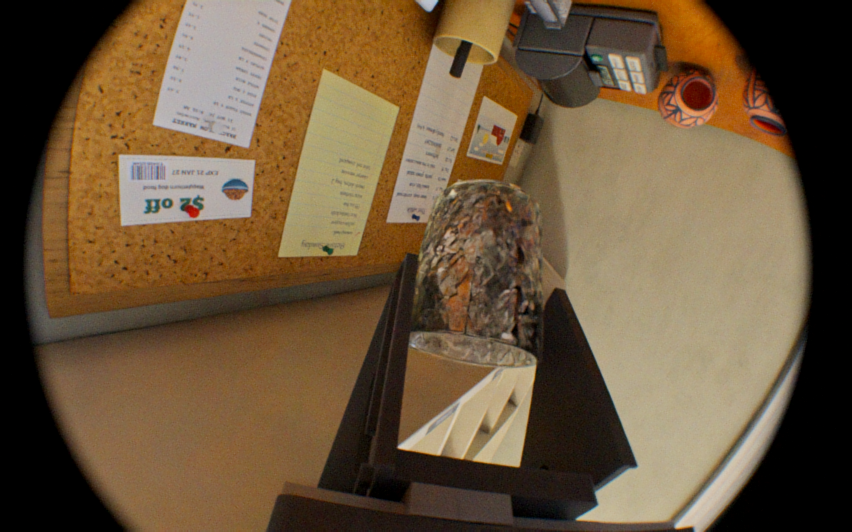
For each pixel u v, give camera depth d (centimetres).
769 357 57.6
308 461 22.9
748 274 59.6
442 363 40.3
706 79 38.6
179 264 28.9
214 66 24.3
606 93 64.7
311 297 46.3
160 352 27.6
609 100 72.0
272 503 19.2
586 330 79.5
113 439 18.8
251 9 24.3
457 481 7.2
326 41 30.6
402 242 54.2
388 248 52.0
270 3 25.1
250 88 27.2
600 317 77.4
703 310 65.0
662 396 70.5
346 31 31.6
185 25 21.4
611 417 8.9
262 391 27.7
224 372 28.2
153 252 26.7
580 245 78.8
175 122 24.0
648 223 70.1
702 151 62.6
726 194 60.9
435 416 31.4
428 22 38.9
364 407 12.4
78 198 20.8
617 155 72.4
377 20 33.6
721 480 60.5
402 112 42.3
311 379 31.0
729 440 62.2
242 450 22.0
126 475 17.1
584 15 37.1
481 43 35.5
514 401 84.4
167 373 25.8
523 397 83.1
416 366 38.1
